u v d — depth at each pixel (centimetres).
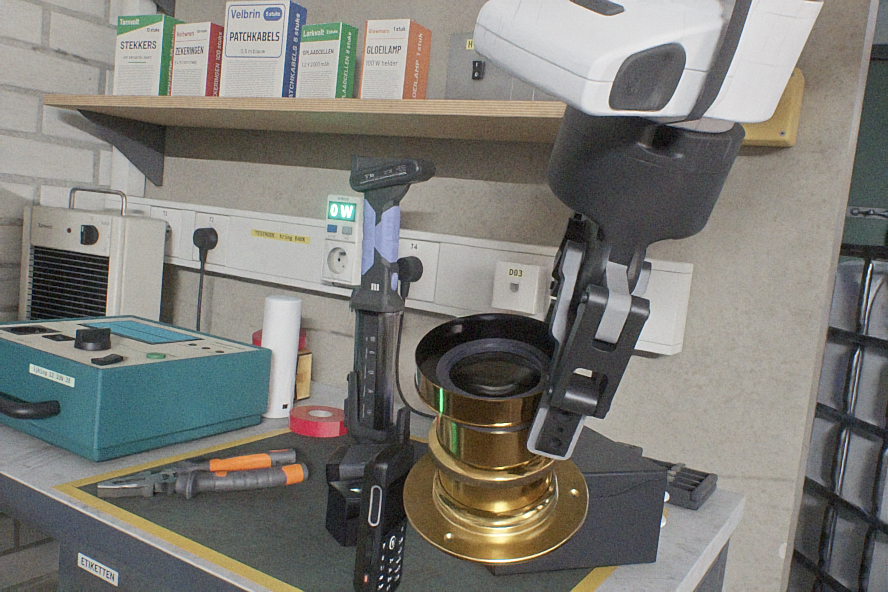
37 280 125.6
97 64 140.3
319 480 79.9
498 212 107.5
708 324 93.1
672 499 83.8
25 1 127.8
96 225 119.8
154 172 141.6
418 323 115.0
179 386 83.1
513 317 43.0
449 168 111.5
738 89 27.8
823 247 86.3
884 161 320.0
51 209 122.6
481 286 102.9
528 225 105.2
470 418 36.5
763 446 90.2
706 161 30.0
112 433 76.7
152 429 80.8
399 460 54.9
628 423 98.6
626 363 30.7
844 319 204.8
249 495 73.8
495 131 96.2
